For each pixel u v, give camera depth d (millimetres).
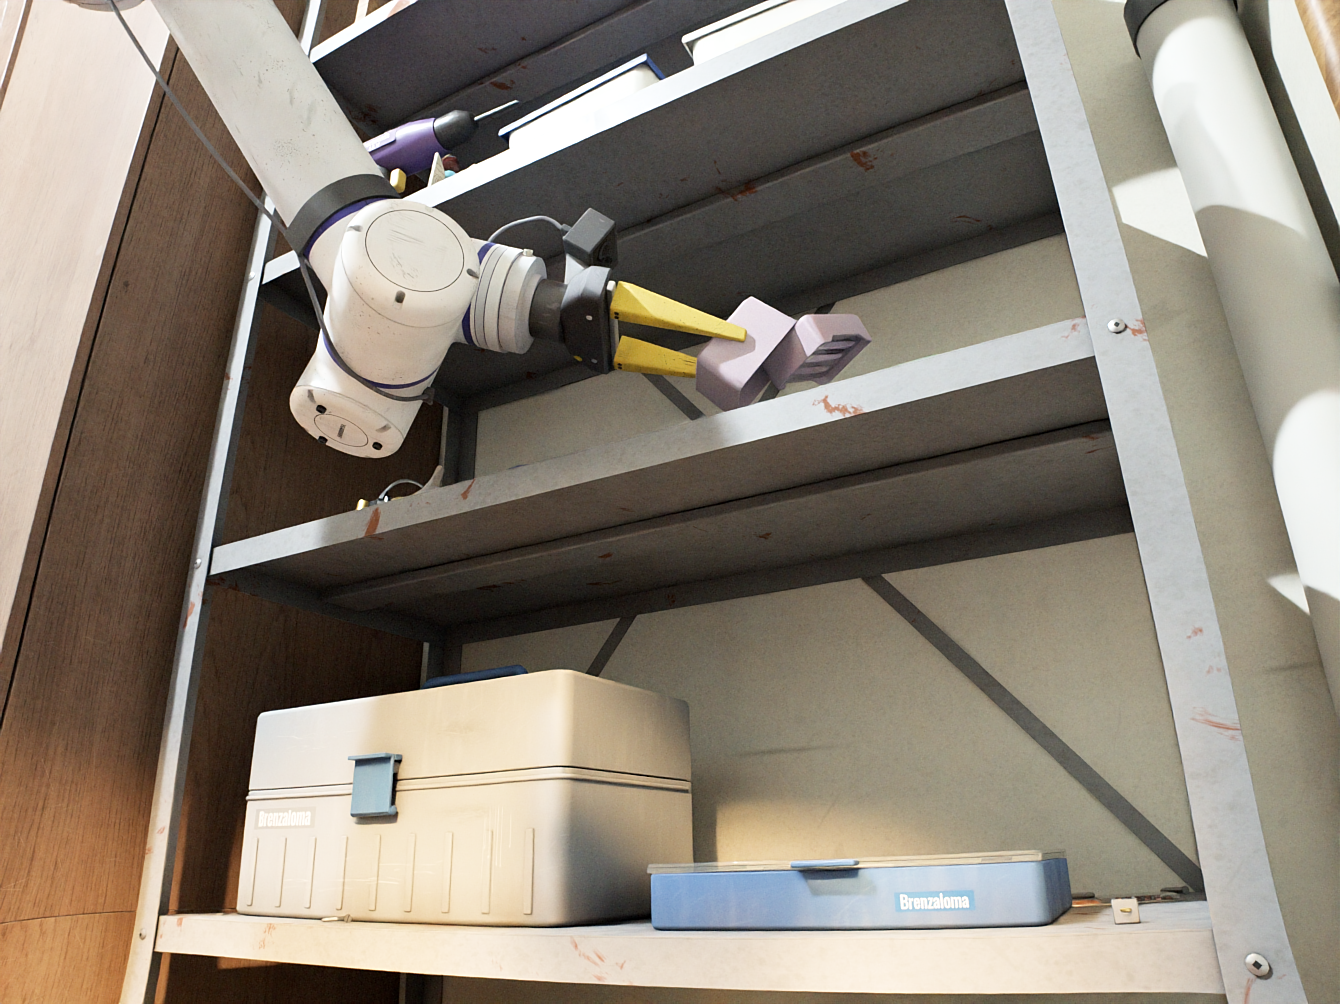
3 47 1400
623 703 815
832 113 892
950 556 966
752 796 992
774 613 1051
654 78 954
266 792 881
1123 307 566
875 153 924
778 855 957
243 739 1010
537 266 860
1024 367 589
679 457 698
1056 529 923
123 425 957
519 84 1282
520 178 965
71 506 888
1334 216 834
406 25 1196
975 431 733
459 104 1312
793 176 953
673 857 833
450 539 938
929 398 678
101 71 1198
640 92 859
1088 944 466
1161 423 532
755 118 896
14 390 991
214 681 993
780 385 854
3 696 797
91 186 1077
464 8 1176
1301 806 752
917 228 1059
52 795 814
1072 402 690
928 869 566
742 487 828
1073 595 902
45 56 1328
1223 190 850
